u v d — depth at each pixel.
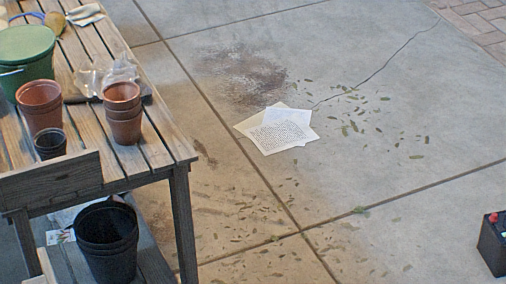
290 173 3.583
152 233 3.304
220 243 3.255
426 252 3.184
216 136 3.802
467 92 4.037
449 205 3.393
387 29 4.531
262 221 3.349
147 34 4.548
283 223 3.337
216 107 3.981
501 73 4.167
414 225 3.306
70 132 2.487
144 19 4.683
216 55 4.348
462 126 3.819
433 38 4.449
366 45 4.401
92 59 2.814
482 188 3.470
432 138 3.753
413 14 4.660
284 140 3.760
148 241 2.987
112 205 2.807
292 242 3.251
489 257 3.082
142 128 2.494
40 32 2.591
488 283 3.043
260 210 3.398
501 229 3.026
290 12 4.701
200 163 3.650
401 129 3.811
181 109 3.976
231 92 4.076
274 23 4.606
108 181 2.302
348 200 3.436
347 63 4.264
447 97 4.007
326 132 3.807
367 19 4.622
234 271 3.135
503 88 4.060
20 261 3.192
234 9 4.746
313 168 3.606
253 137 3.786
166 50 4.407
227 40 4.472
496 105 3.946
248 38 4.483
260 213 3.387
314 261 3.162
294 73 4.200
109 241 2.877
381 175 3.557
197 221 3.358
